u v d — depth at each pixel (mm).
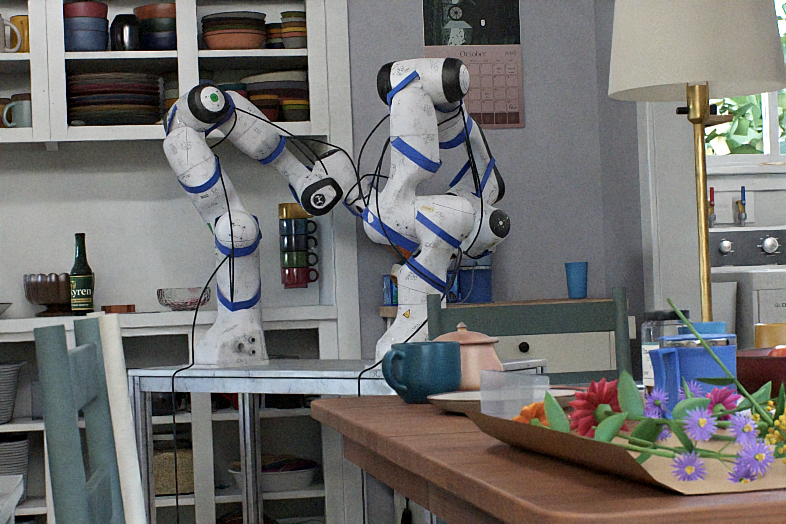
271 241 5012
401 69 3906
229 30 4730
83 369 1576
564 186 4869
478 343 2511
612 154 4775
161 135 4659
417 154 3815
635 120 4567
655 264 4414
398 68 3912
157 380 4171
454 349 2410
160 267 4951
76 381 1504
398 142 3827
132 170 4942
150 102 4734
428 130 3825
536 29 4863
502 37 4837
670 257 4416
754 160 6297
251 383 3957
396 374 2412
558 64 4873
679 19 3047
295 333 5017
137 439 4220
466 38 4818
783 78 3106
